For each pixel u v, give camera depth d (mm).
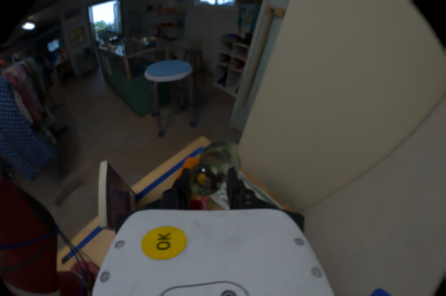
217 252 51
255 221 71
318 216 416
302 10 171
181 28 2216
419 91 84
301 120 369
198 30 2129
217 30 1934
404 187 129
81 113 1718
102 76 2473
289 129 415
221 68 2305
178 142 1670
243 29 1682
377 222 162
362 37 128
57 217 869
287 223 70
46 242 106
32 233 81
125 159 1433
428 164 80
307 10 164
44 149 669
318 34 192
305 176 472
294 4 170
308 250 52
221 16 1681
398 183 151
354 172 322
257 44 994
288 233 62
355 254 165
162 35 2493
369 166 275
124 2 1761
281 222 71
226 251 52
